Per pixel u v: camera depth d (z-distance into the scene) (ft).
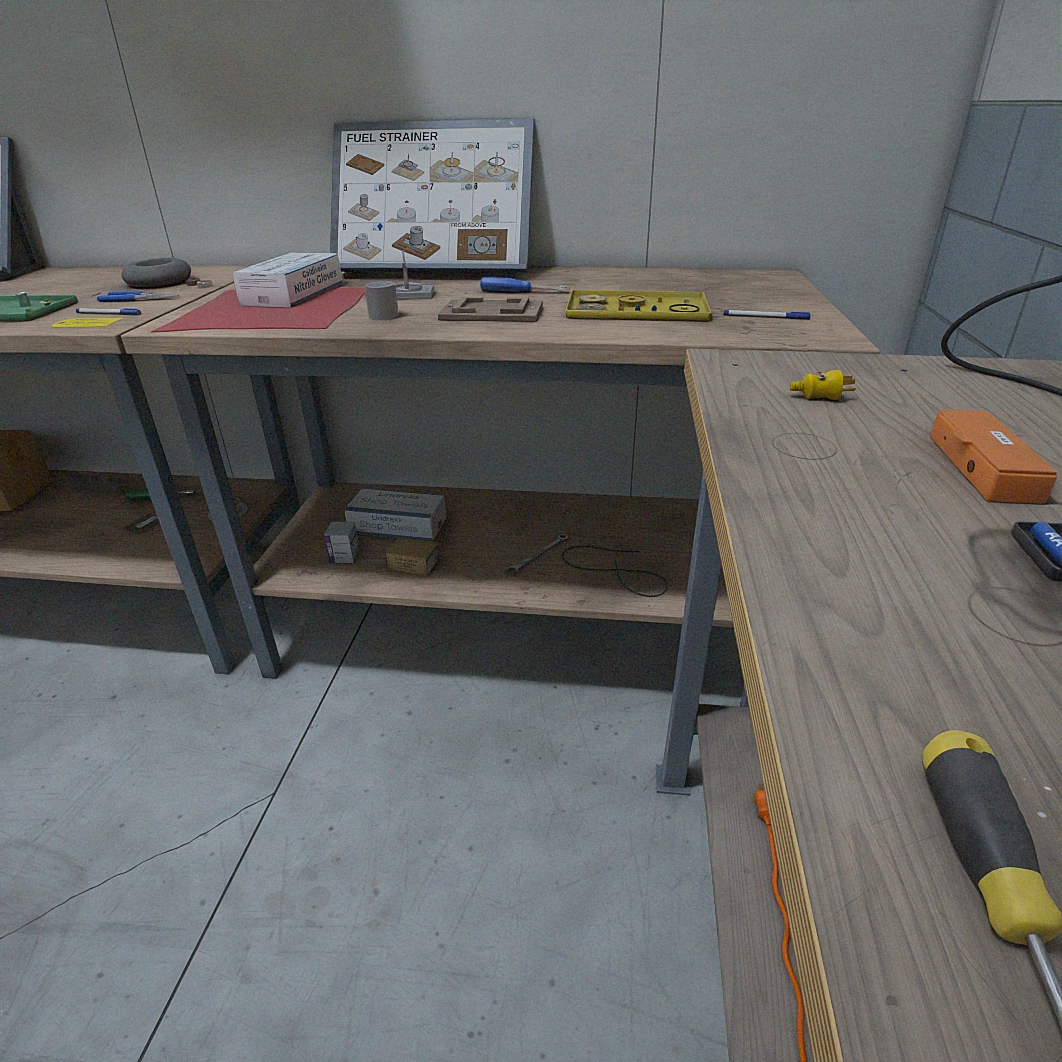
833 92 4.505
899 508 1.976
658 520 5.815
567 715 5.178
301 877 4.098
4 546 5.624
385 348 3.762
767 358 3.145
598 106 4.726
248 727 5.114
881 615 1.566
